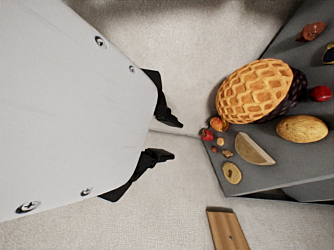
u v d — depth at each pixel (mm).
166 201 370
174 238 297
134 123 60
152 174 443
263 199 390
